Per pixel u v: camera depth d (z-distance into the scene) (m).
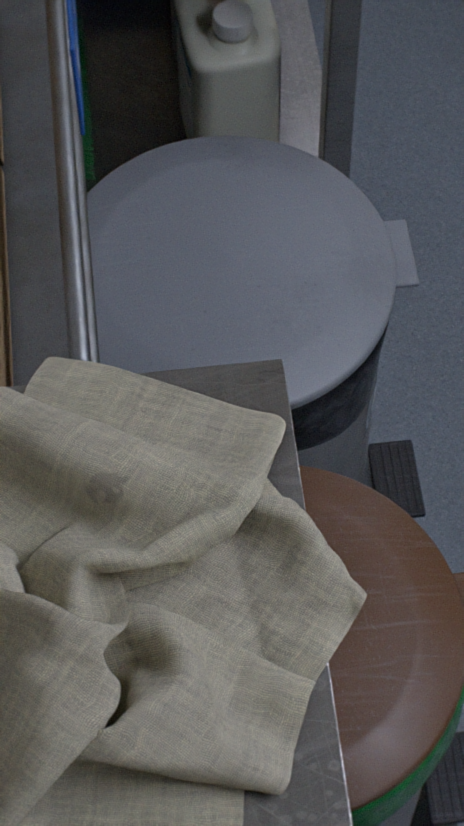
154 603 0.708
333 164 2.236
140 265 1.768
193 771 0.654
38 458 0.722
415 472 2.267
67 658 0.653
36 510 0.733
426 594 1.574
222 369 0.772
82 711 0.646
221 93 2.174
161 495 0.709
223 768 0.656
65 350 1.139
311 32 2.494
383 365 2.443
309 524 0.711
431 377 2.431
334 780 0.669
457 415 2.397
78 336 0.877
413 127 2.677
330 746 0.677
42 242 1.187
